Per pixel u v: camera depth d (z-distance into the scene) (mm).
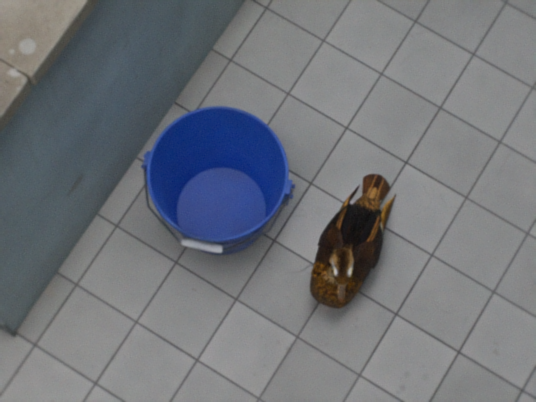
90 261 2715
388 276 2717
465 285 2715
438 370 2659
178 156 2648
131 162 2771
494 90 2850
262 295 2700
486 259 2733
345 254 2522
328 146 2803
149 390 2635
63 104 2194
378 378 2652
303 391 2641
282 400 2634
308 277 2713
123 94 2465
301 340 2673
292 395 2638
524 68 2867
